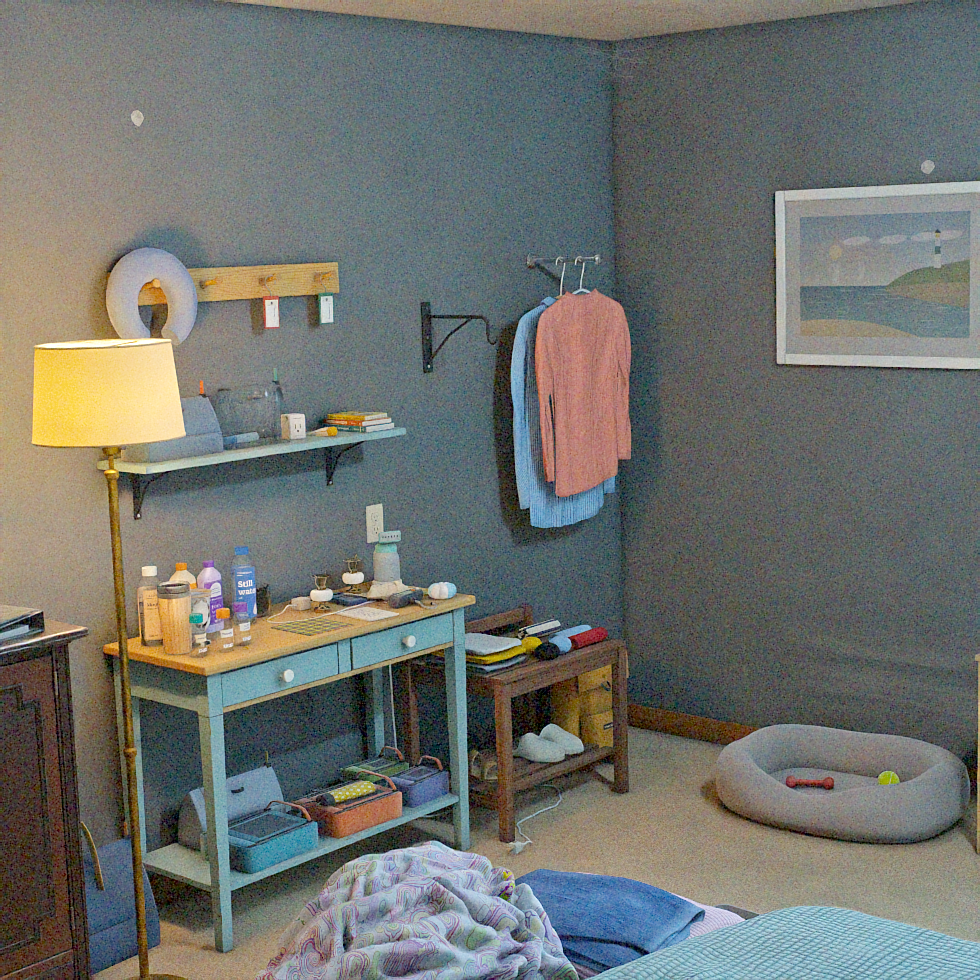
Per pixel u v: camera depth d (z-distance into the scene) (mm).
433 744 5509
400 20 5167
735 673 5933
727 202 5707
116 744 4565
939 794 4977
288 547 4978
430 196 5319
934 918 4439
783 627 5779
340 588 5147
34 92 4237
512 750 5072
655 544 6090
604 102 5936
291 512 4977
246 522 4851
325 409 5049
